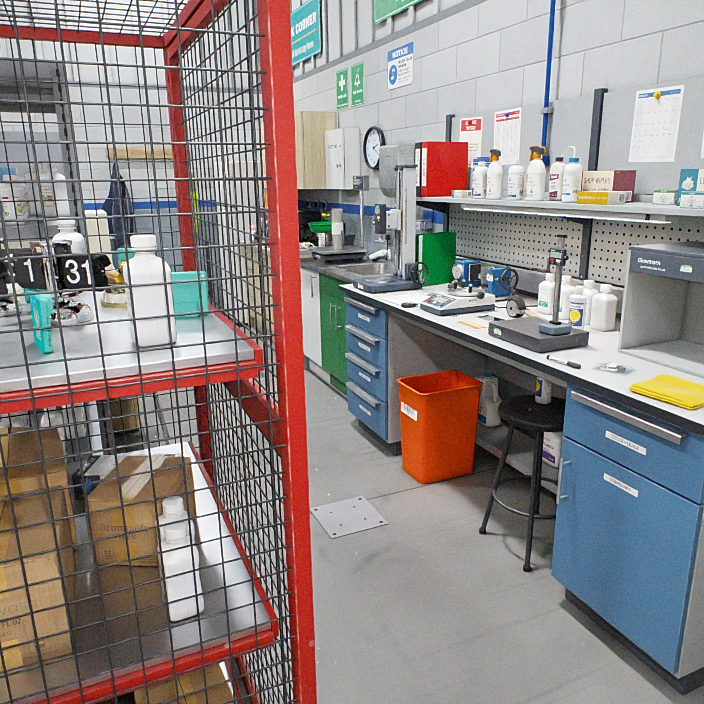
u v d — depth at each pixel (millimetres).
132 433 3832
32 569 1042
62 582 969
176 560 1148
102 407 1940
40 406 901
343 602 2282
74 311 1229
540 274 3019
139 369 938
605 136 2622
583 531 2054
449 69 3641
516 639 2088
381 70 4391
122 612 1208
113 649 1114
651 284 2175
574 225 2848
